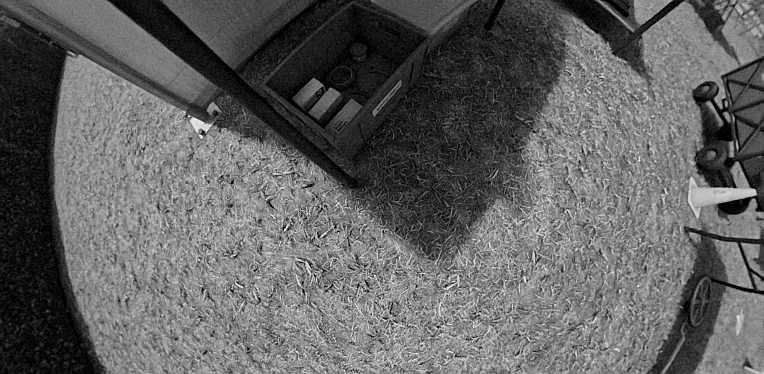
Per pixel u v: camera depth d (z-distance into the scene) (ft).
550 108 2.028
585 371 1.332
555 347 1.494
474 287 1.762
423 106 2.156
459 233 1.882
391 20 1.657
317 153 1.201
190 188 2.173
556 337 1.523
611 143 1.905
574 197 1.835
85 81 3.449
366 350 1.700
